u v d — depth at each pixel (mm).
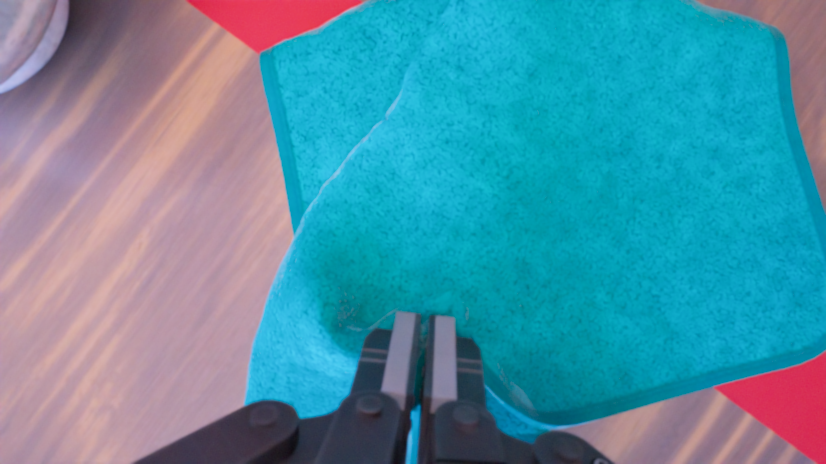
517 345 152
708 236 155
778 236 154
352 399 100
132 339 164
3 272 167
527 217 150
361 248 146
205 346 163
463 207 147
